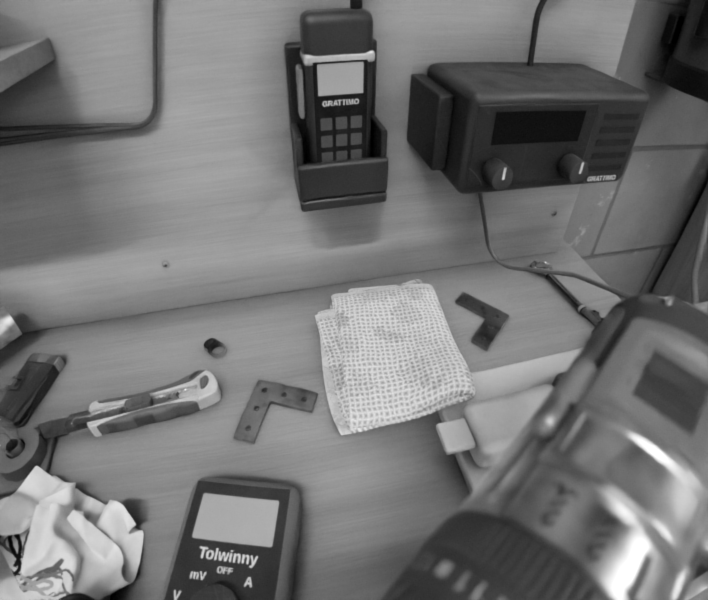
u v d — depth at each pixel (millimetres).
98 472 317
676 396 94
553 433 97
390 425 349
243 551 245
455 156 320
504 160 309
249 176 383
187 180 372
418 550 274
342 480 314
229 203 396
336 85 303
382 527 287
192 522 257
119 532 274
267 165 380
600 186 690
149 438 341
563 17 341
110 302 436
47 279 401
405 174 415
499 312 441
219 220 405
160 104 326
